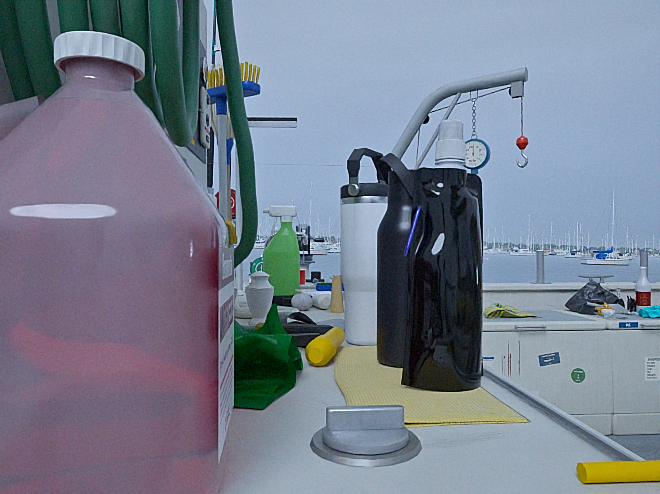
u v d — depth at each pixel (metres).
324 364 0.609
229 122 1.607
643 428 2.777
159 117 0.485
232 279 0.349
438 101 3.035
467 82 2.907
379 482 0.304
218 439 0.257
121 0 0.387
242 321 1.021
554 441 0.369
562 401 2.752
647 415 2.779
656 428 2.781
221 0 0.627
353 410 0.361
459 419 0.407
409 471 0.319
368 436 0.348
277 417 0.424
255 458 0.340
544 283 3.501
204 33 1.309
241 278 1.812
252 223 0.679
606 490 0.293
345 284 0.762
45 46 0.385
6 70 0.410
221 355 0.273
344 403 0.463
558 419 0.403
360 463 0.327
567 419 0.392
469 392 0.489
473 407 0.438
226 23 0.631
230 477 0.311
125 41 0.291
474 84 2.886
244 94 1.408
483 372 0.568
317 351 0.601
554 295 3.468
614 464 0.302
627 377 2.776
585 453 0.347
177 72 0.417
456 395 0.476
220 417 0.267
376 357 0.652
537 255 3.540
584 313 3.078
